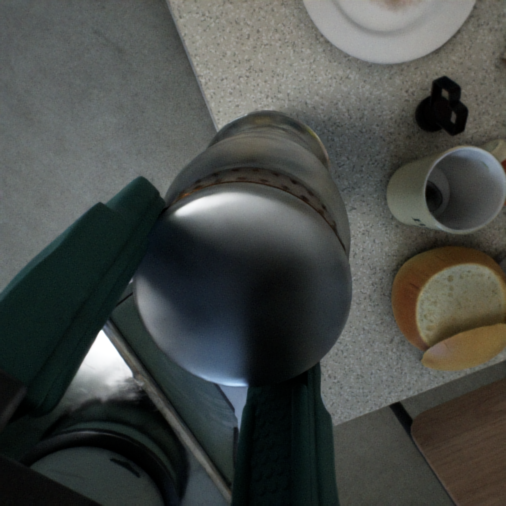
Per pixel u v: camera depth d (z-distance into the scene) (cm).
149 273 10.6
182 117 112.6
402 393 46.1
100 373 34.9
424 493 129.7
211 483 36.6
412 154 42.7
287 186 10.6
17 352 5.4
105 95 111.2
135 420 35.6
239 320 11.0
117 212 8.8
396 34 39.9
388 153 42.6
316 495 9.7
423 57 41.5
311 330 10.9
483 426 53.1
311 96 41.6
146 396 35.3
